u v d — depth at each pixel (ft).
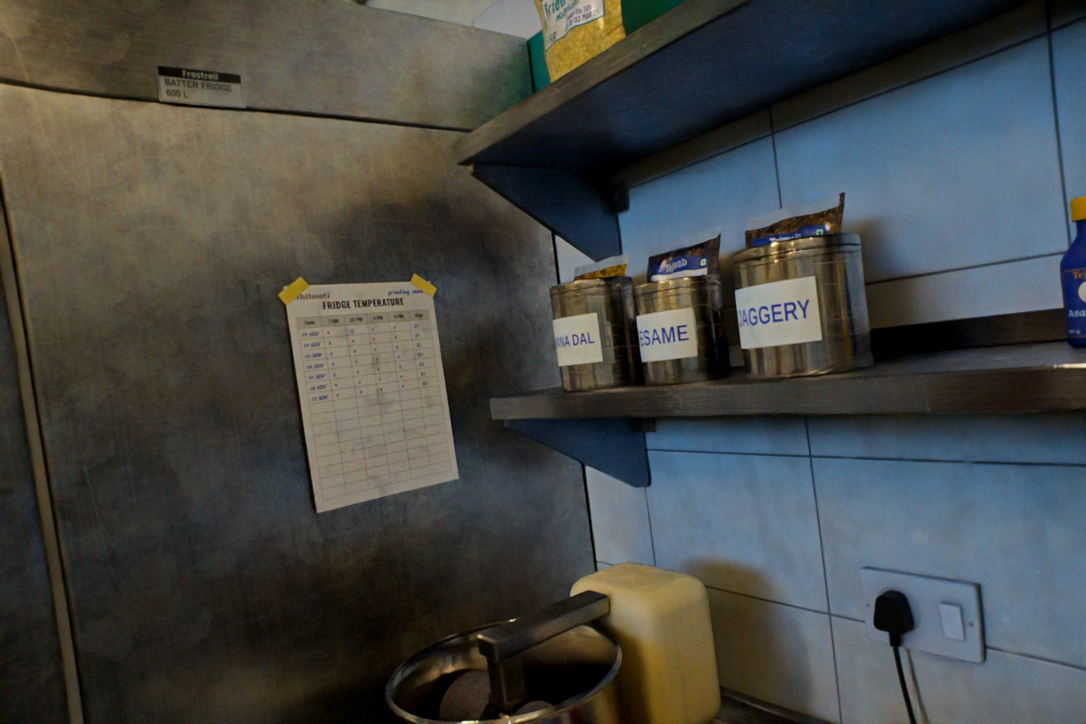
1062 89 2.127
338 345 3.205
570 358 2.722
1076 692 2.302
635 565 2.981
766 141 2.932
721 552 3.388
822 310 1.992
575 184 3.463
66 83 2.641
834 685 3.002
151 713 2.706
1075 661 2.291
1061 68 2.124
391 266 3.408
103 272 2.685
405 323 3.408
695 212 3.255
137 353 2.744
